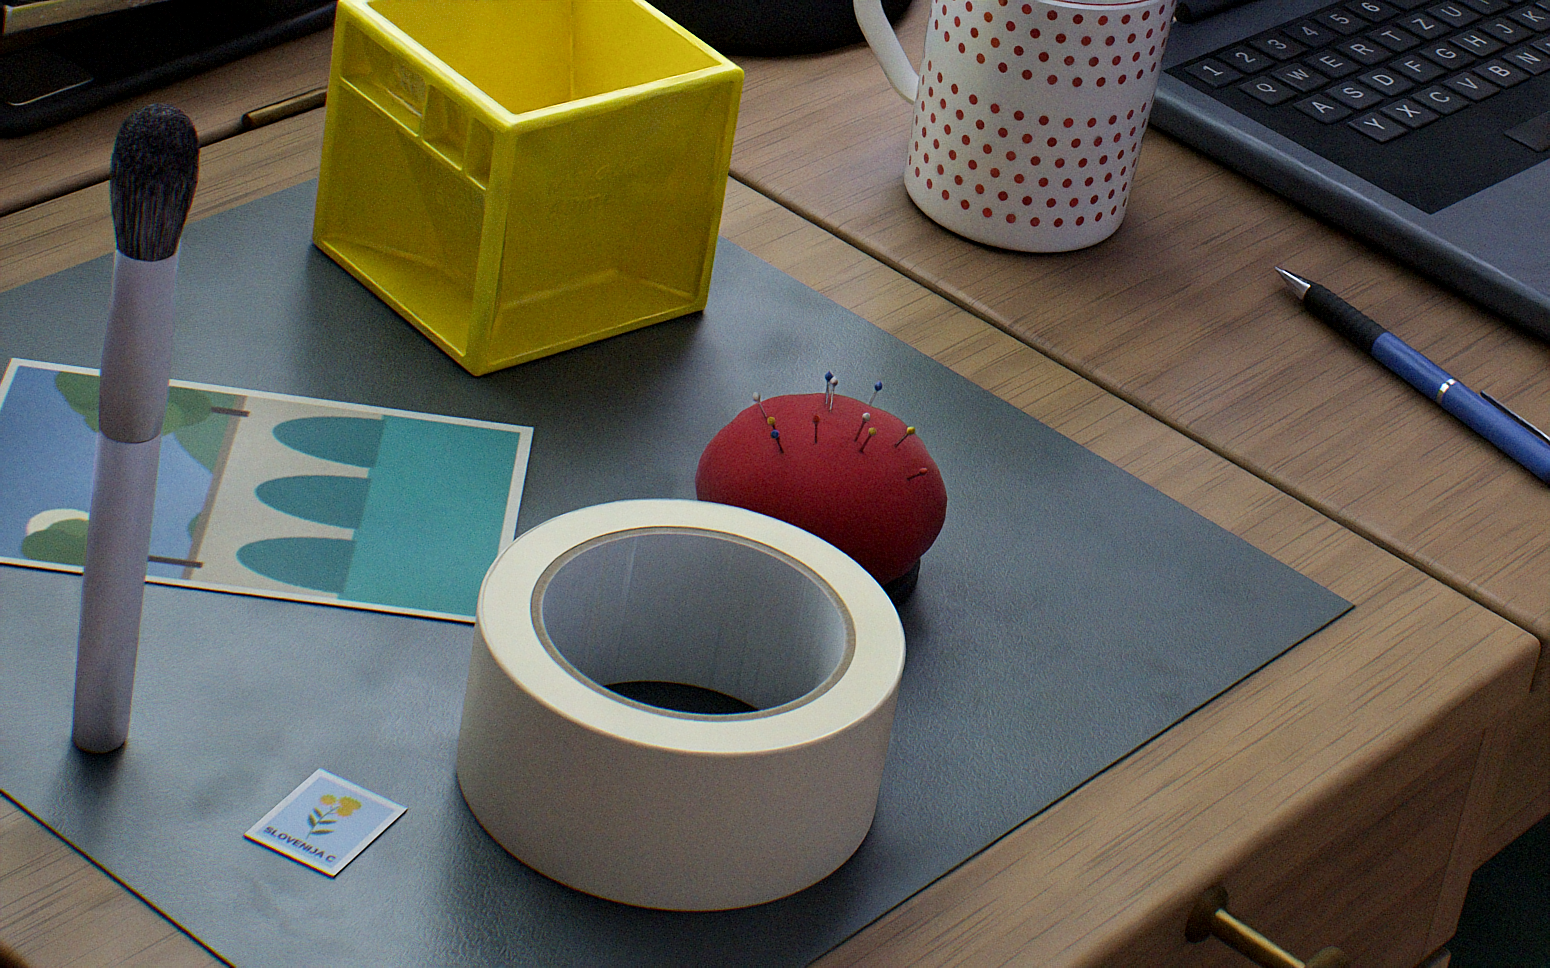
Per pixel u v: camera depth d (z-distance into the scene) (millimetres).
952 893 986
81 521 1059
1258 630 1112
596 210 1181
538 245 1174
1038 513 1145
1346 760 1066
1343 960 1004
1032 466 1167
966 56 1256
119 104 1264
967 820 1012
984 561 1118
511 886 958
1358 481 1194
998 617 1095
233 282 1180
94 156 1233
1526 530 1186
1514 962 1452
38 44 1274
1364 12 1452
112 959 913
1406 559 1165
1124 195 1293
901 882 985
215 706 1000
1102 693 1072
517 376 1161
